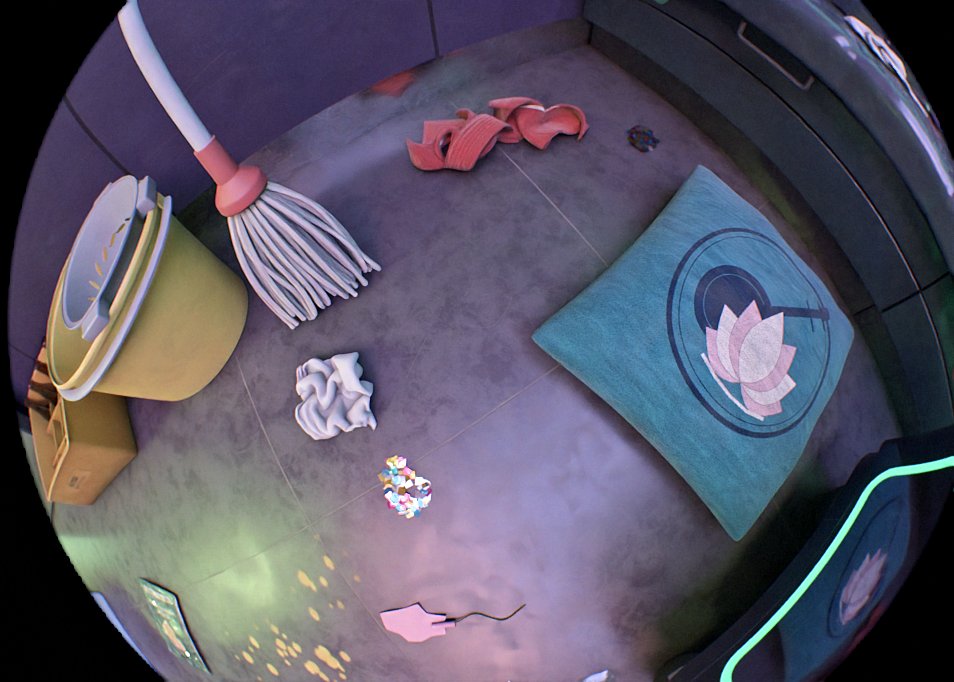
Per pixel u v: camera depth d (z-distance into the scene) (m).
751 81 0.421
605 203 0.573
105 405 0.401
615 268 0.434
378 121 0.636
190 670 0.274
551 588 0.396
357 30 0.437
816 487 0.409
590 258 0.541
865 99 0.222
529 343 0.501
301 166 0.610
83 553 0.314
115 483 0.416
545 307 0.517
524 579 0.401
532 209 0.570
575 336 0.407
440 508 0.434
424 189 0.588
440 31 0.524
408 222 0.568
